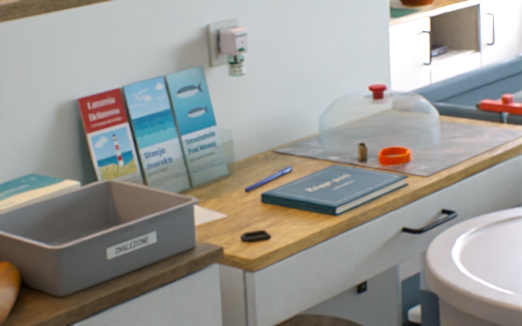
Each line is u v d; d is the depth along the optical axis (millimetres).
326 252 2241
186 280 1991
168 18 2475
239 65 2569
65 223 2091
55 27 2272
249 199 2406
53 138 2301
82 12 2314
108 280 1912
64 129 2318
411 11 5254
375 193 2374
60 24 2280
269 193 2376
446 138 2746
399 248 2406
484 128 2811
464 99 3398
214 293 2043
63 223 2088
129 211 2126
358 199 2333
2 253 1917
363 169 2496
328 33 2845
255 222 2273
